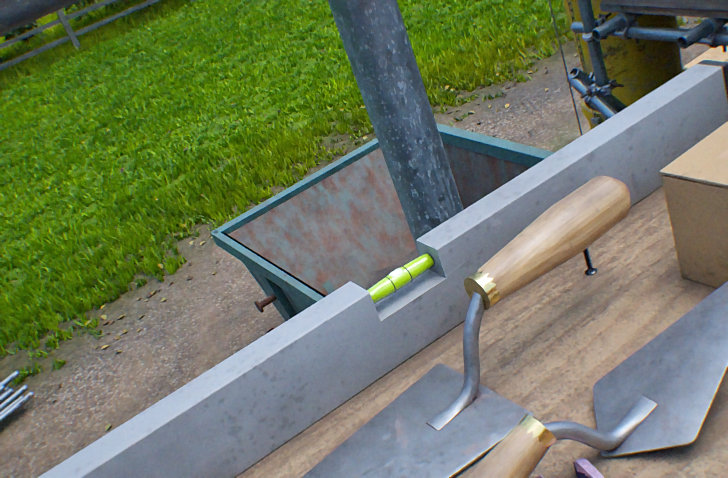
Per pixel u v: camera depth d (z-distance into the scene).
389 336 0.568
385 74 0.686
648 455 0.449
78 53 19.952
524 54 10.751
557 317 0.568
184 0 20.727
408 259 6.484
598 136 0.630
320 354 0.545
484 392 0.523
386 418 0.533
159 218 10.096
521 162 6.043
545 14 11.826
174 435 0.508
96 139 13.608
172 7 20.929
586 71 4.106
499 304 0.601
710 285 0.544
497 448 0.423
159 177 11.246
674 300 0.545
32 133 15.307
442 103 10.312
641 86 4.073
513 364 0.543
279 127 11.185
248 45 15.675
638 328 0.534
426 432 0.511
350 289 0.562
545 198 0.606
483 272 0.504
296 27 15.589
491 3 13.006
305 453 0.535
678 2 3.252
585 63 4.173
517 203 0.594
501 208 0.589
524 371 0.534
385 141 0.720
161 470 0.510
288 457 0.537
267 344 0.538
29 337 8.558
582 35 4.067
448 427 0.508
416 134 0.712
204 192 10.257
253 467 0.540
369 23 0.668
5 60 21.990
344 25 0.675
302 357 0.539
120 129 13.683
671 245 0.595
